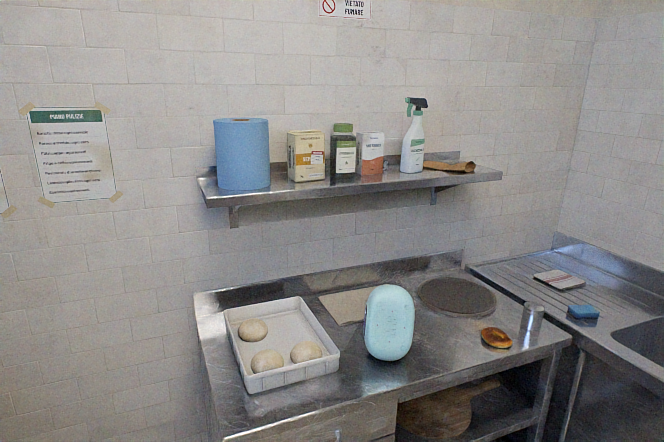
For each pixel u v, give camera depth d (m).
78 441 1.633
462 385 1.862
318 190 1.403
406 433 1.606
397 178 1.545
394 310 1.348
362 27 1.569
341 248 1.827
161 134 1.416
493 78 1.862
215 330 1.563
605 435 1.554
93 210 1.407
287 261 1.746
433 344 1.501
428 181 1.564
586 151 2.121
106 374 1.595
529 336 1.556
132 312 1.561
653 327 1.701
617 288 1.927
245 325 1.486
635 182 1.922
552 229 2.315
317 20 1.498
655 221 1.863
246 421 1.154
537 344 1.510
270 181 1.473
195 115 1.439
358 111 1.664
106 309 1.522
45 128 1.285
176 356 1.684
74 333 1.504
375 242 1.887
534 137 2.060
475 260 2.161
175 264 1.569
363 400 1.246
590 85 2.064
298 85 1.543
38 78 1.243
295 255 1.751
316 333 1.519
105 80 1.308
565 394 1.695
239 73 1.452
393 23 1.609
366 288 1.882
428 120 1.800
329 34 1.529
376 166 1.600
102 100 1.321
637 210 1.928
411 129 1.602
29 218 1.342
